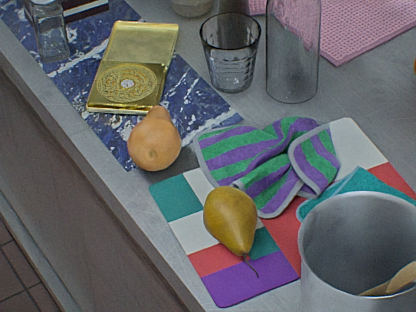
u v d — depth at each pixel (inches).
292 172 49.31
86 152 51.93
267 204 48.53
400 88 54.69
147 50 57.77
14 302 90.81
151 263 53.83
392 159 50.73
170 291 52.82
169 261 46.41
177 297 52.14
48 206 75.87
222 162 50.75
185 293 45.85
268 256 46.33
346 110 53.55
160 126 49.26
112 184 50.17
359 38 57.84
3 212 89.08
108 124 53.37
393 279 33.22
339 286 43.44
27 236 86.91
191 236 47.39
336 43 57.59
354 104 53.88
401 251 40.99
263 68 56.38
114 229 58.29
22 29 59.80
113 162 51.32
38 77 56.53
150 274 55.44
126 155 51.59
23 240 86.59
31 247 85.97
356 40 57.71
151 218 48.41
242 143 51.03
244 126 51.81
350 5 60.21
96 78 55.14
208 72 56.30
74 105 54.59
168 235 47.57
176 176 50.33
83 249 71.40
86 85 55.79
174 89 55.26
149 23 59.13
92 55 57.73
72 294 81.25
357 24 58.82
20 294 91.45
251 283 45.22
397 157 50.82
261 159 50.00
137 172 50.73
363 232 41.23
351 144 51.55
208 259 46.33
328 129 51.44
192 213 48.46
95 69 56.79
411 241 40.12
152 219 48.36
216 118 53.40
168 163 49.72
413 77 55.33
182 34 58.94
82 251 71.93
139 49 57.87
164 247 47.04
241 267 45.91
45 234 81.10
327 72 55.91
